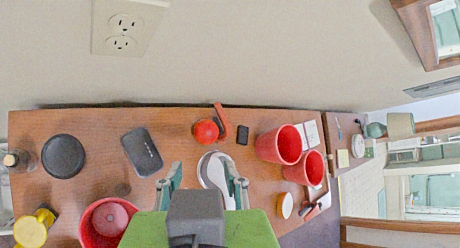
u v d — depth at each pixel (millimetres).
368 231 1991
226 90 484
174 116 459
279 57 327
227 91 493
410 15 171
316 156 605
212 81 409
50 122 311
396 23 221
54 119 316
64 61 225
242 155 549
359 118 1119
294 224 628
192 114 485
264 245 109
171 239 102
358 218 2144
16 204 253
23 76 226
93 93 361
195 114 489
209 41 254
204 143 462
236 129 551
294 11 204
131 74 313
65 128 326
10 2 107
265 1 185
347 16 213
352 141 981
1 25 125
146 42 222
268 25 230
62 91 317
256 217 135
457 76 493
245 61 331
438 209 2674
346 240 2208
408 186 3605
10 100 289
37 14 133
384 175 3498
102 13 156
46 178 294
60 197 303
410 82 562
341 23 229
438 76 499
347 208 2450
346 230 2225
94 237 298
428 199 3253
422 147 3409
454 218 2365
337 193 2330
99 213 332
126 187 377
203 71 351
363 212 2761
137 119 410
